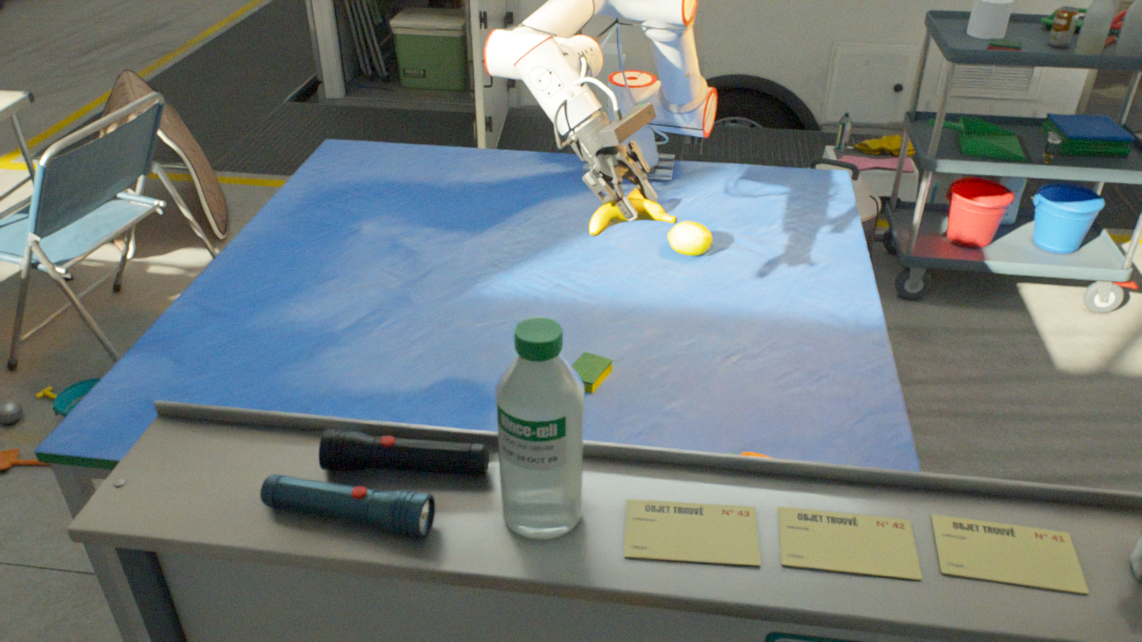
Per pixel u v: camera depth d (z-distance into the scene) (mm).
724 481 793
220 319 1804
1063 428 2764
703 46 4627
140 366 1675
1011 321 3243
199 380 1642
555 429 670
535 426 666
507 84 4780
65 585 2257
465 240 2074
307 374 1658
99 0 6666
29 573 2287
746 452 1438
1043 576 704
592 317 1816
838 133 3860
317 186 2301
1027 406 2850
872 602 686
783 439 1517
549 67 1465
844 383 1643
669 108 2172
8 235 2823
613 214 1513
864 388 1631
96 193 2754
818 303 1862
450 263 1988
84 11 6429
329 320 1803
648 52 4664
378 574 722
